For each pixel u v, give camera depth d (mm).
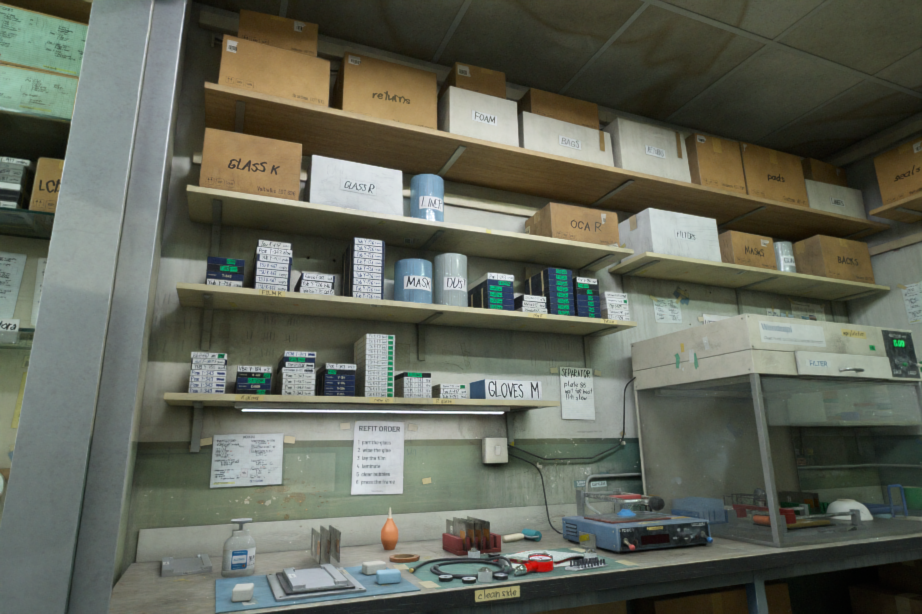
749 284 2609
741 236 2452
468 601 1206
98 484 993
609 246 2137
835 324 1944
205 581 1308
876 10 2075
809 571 1626
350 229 1893
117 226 1079
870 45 2257
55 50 1527
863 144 2954
